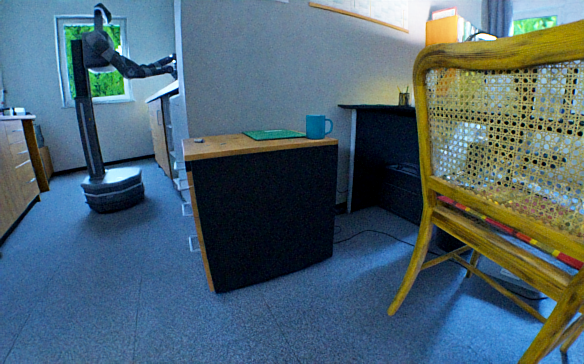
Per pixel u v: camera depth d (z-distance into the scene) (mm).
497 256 442
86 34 1233
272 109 1235
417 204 1370
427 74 539
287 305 848
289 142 858
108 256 1078
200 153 699
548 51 246
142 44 2993
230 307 831
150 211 1632
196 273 1012
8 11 1758
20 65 2041
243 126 1189
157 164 3061
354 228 1407
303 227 964
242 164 771
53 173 2605
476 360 551
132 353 597
